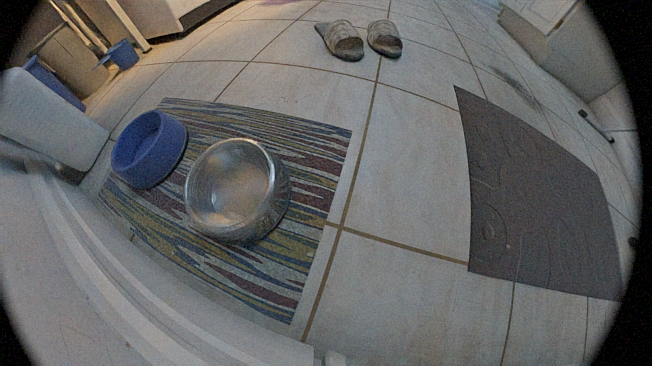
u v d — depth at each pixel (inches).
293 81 11.75
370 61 12.87
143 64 15.94
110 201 8.25
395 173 8.77
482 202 7.75
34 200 4.12
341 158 9.02
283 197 7.37
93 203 8.42
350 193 8.41
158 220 7.78
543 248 6.35
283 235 7.53
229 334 4.82
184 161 9.14
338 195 8.38
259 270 6.97
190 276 6.95
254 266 7.03
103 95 14.28
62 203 5.65
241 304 6.56
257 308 6.44
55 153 6.53
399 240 7.48
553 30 11.96
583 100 15.41
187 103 11.25
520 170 8.50
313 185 8.38
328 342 5.93
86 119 8.38
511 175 8.37
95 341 2.02
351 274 7.01
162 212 7.95
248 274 6.90
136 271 5.36
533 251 6.39
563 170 8.45
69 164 7.90
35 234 2.91
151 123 9.06
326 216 7.94
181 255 7.14
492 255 6.64
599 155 9.64
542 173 8.36
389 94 11.15
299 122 9.94
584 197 7.33
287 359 4.58
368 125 10.00
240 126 9.90
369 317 6.28
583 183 7.88
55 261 2.92
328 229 7.78
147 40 20.42
